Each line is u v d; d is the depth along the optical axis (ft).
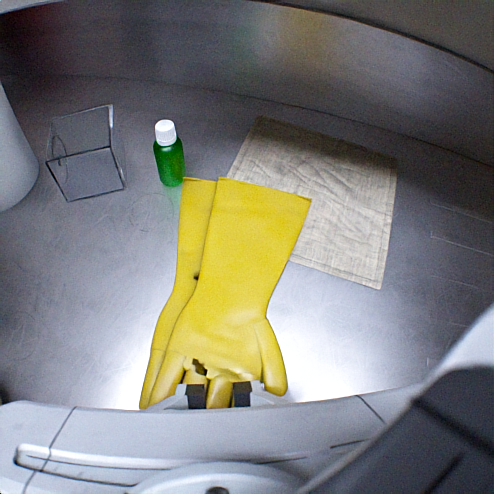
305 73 1.508
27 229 1.284
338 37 1.305
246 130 1.585
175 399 0.529
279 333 1.145
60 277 1.195
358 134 1.619
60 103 1.661
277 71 1.537
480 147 1.529
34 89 1.736
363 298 1.217
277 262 1.218
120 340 1.103
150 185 1.409
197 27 1.415
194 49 1.525
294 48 1.409
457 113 1.422
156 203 1.368
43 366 1.035
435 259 1.308
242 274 1.180
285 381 1.023
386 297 1.222
